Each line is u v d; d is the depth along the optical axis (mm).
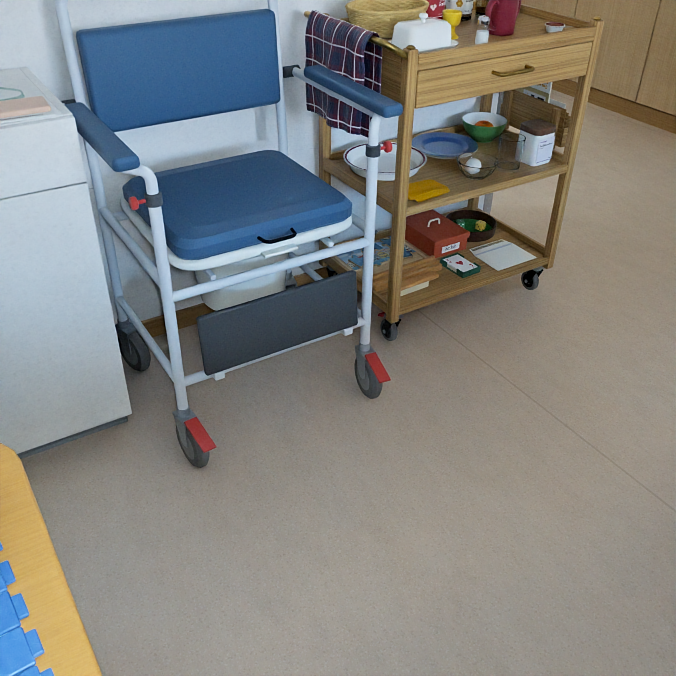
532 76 1888
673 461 1783
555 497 1684
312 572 1509
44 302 1525
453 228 2357
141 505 1650
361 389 1969
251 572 1508
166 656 1356
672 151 3449
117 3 1682
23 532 472
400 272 1993
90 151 1707
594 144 3511
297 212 1601
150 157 1908
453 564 1530
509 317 2288
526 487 1708
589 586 1490
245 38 1753
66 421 1702
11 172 1361
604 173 3225
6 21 1584
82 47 1578
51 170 1398
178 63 1696
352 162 2133
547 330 2232
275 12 1798
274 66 1822
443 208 2567
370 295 1820
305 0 1917
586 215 2882
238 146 2026
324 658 1356
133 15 1713
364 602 1453
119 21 1704
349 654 1363
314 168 2196
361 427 1869
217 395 1965
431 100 1754
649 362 2107
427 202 1918
